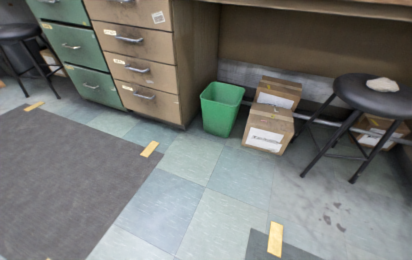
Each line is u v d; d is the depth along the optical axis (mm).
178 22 680
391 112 555
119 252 631
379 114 574
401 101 576
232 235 683
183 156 961
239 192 816
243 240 672
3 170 858
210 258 627
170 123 1131
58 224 689
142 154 956
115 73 939
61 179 831
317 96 1221
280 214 748
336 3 460
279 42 1049
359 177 898
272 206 773
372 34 871
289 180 872
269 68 1221
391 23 822
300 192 826
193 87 1013
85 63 991
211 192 812
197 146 1018
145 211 739
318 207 776
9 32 1018
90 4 720
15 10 1496
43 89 1415
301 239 681
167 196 791
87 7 735
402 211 775
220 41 1179
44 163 893
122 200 768
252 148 1020
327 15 889
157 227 696
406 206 793
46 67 1579
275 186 845
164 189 815
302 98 1271
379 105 565
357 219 743
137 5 646
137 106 1059
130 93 1002
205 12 873
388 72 945
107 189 803
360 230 712
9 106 1237
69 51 976
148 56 780
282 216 742
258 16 1004
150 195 791
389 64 922
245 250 648
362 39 898
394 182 883
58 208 734
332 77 1063
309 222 728
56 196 770
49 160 908
